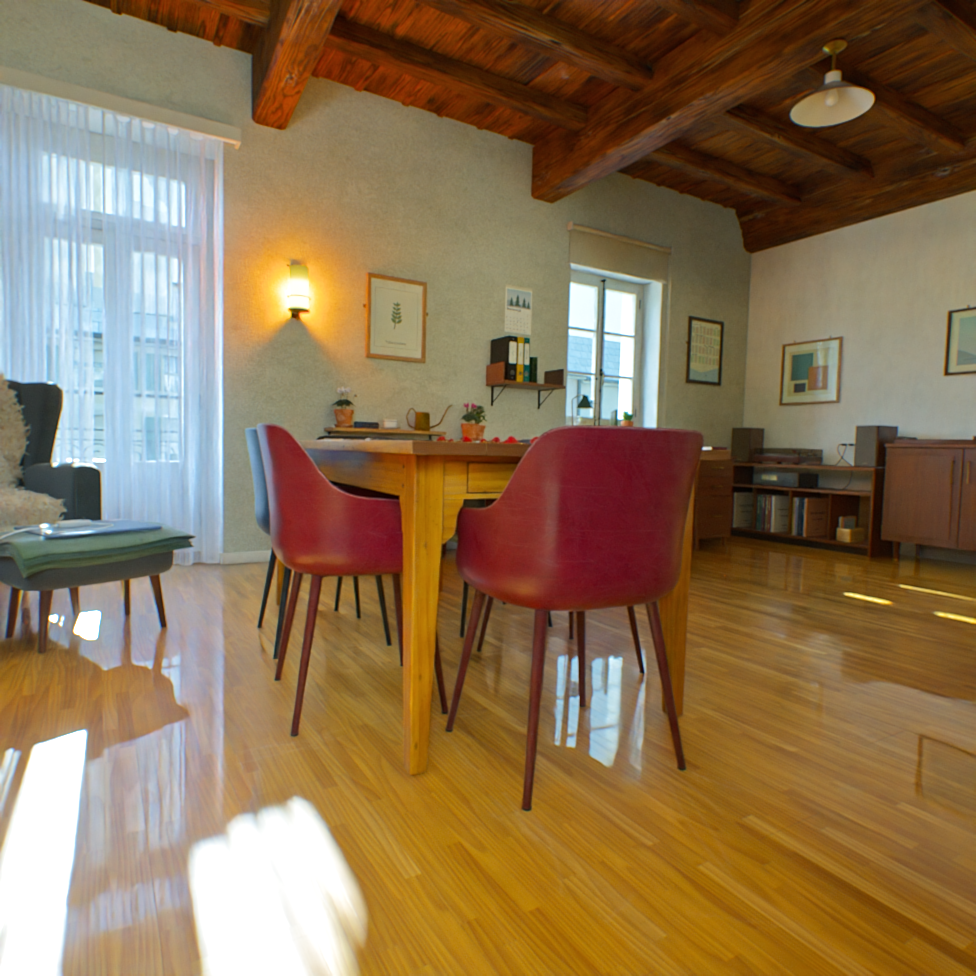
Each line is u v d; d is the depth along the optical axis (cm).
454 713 170.4
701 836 127.1
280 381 408.8
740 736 172.8
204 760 152.4
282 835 124.0
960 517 436.2
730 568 428.9
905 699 202.4
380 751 159.1
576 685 207.3
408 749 147.9
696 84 355.7
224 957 94.2
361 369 435.4
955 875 117.1
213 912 103.2
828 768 156.2
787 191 551.4
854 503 537.1
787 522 577.3
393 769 150.4
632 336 585.7
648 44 368.2
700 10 321.7
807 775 152.5
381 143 432.2
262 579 356.9
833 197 539.8
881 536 480.4
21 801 133.3
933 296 492.3
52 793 136.6
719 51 342.2
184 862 115.3
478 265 475.8
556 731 173.0
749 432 592.2
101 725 169.6
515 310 494.1
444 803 136.5
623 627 277.5
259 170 394.2
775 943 99.6
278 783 142.9
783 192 548.8
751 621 293.0
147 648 233.4
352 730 170.4
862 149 487.0
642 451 134.0
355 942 97.7
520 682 208.8
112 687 195.9
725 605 322.9
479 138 469.4
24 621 263.7
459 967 93.5
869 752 165.3
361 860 117.1
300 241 409.4
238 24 360.0
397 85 416.8
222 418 393.0
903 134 437.1
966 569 448.6
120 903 104.7
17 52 331.1
